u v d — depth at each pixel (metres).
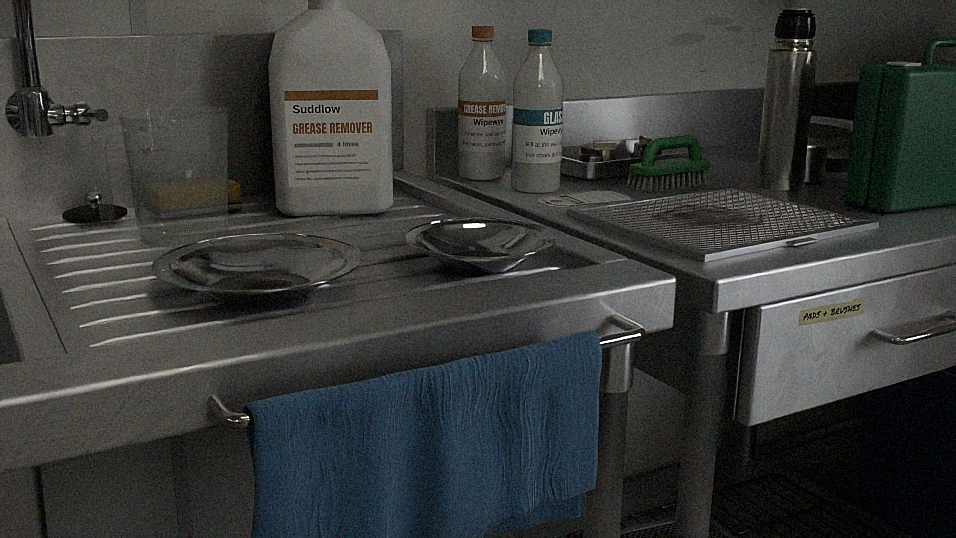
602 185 1.437
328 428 0.745
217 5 1.304
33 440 0.685
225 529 1.520
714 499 1.821
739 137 1.820
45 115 1.155
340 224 1.198
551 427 0.850
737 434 1.997
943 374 1.636
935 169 1.283
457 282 0.977
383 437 0.762
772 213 1.244
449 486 0.796
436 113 1.485
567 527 1.724
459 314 0.847
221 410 0.718
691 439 1.100
